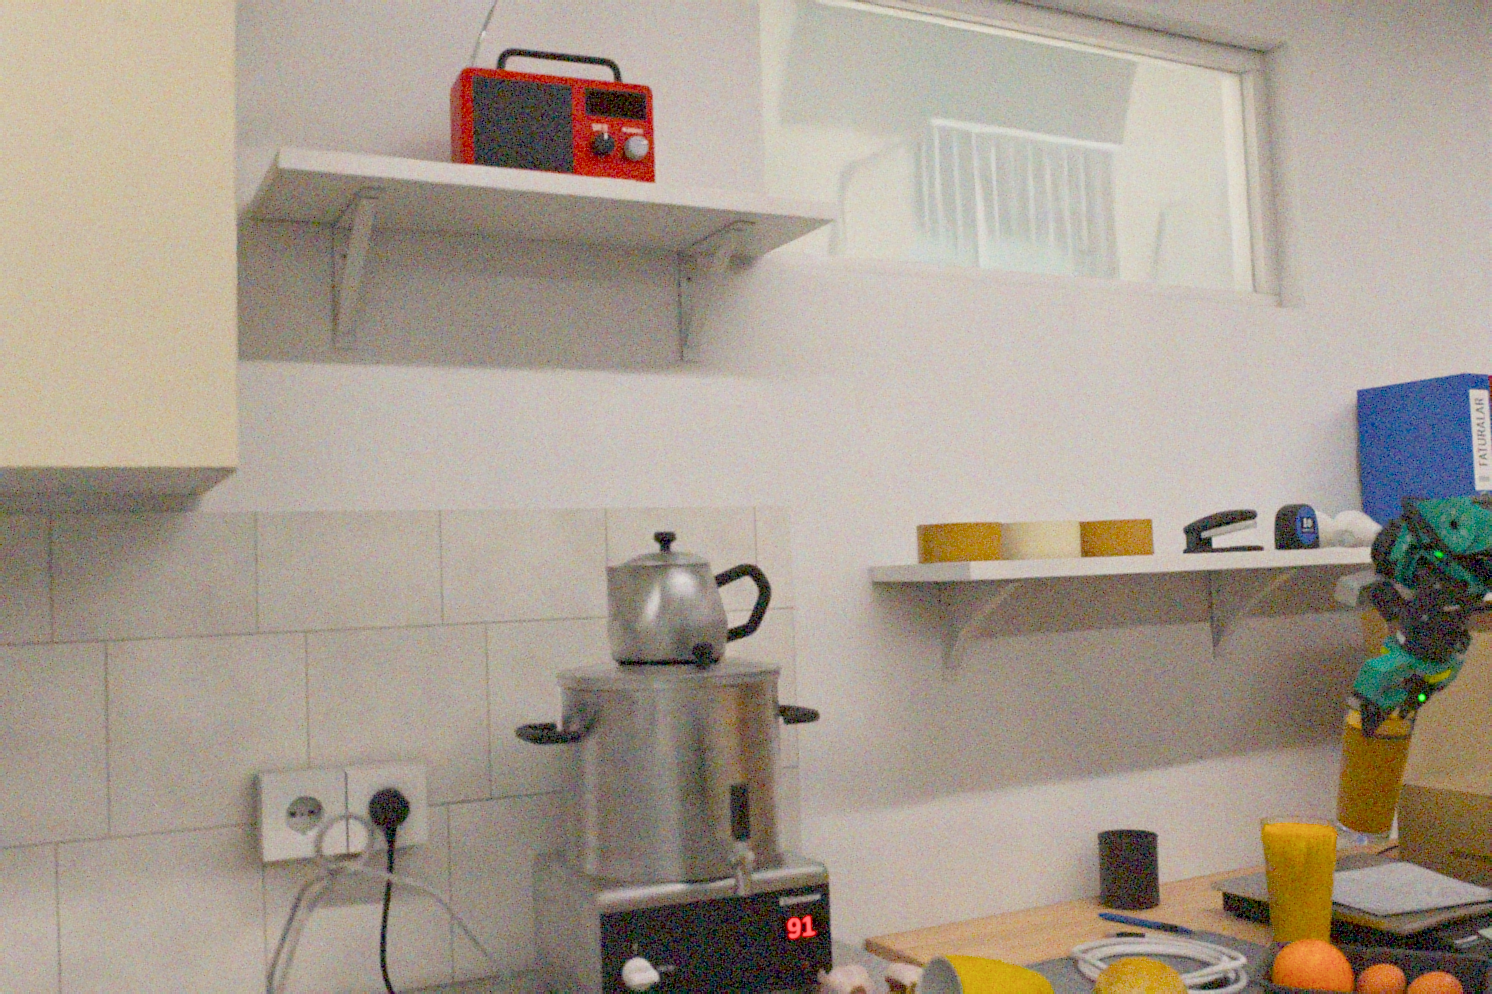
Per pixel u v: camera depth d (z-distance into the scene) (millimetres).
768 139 1863
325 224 1512
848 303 1819
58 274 1109
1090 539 1790
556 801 1588
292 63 1511
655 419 1683
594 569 1627
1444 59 2426
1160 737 2017
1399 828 1938
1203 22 2153
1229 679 2087
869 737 1791
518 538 1588
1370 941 1589
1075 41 2124
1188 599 2058
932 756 1834
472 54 1521
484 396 1587
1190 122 2224
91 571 1382
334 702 1483
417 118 1572
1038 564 1655
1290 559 1851
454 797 1535
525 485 1603
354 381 1521
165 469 1152
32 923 1336
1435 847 1883
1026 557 1722
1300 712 2152
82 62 1127
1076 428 1981
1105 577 1988
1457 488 2073
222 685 1432
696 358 1708
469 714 1549
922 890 1813
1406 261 2338
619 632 1416
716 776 1347
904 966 1333
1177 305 2086
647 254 1692
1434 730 2005
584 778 1373
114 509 1401
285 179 1338
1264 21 2217
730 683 1358
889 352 1843
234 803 1429
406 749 1514
